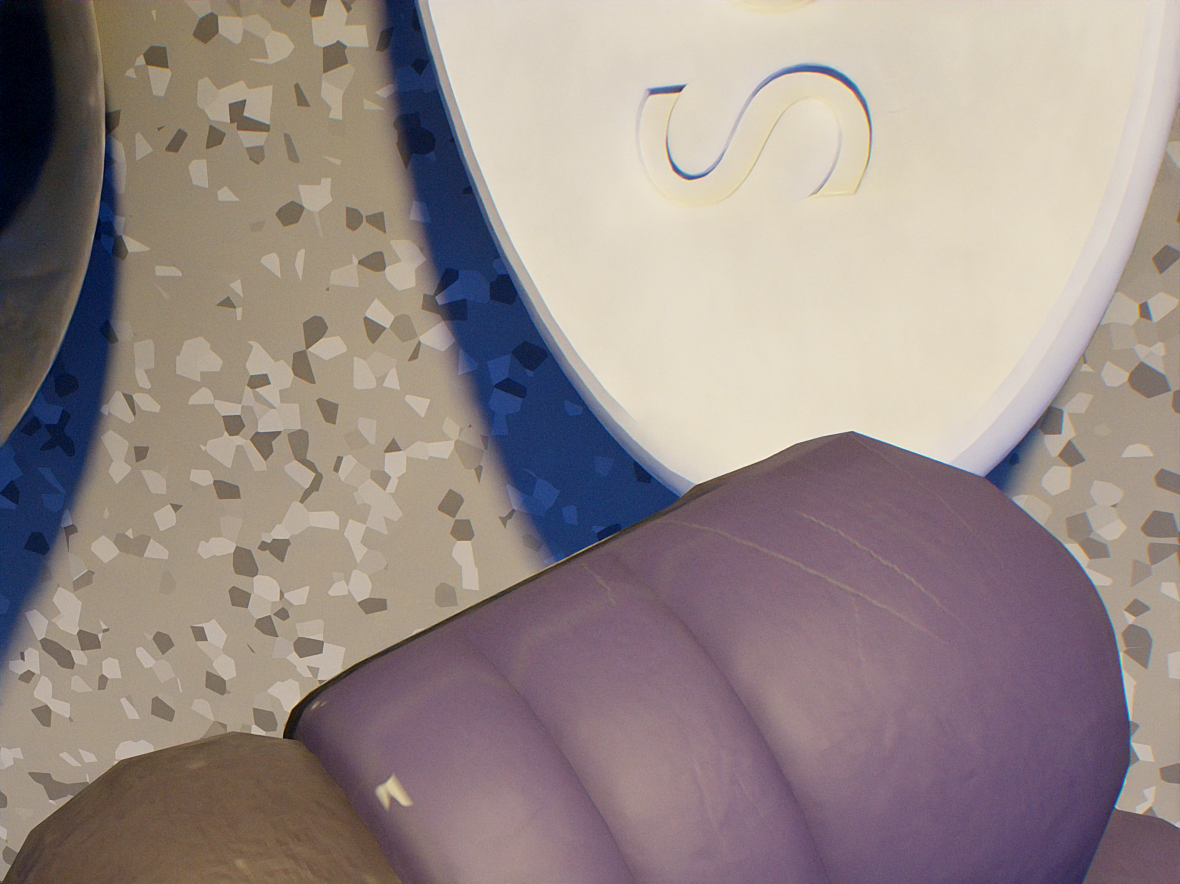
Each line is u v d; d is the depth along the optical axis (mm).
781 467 67
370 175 212
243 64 213
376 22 206
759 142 170
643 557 66
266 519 233
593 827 61
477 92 177
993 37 160
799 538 64
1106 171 159
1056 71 159
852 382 170
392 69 207
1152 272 188
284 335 223
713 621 63
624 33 171
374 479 226
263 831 62
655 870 61
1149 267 188
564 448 216
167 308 227
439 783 62
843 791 62
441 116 207
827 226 168
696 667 63
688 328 174
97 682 250
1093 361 193
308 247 218
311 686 239
